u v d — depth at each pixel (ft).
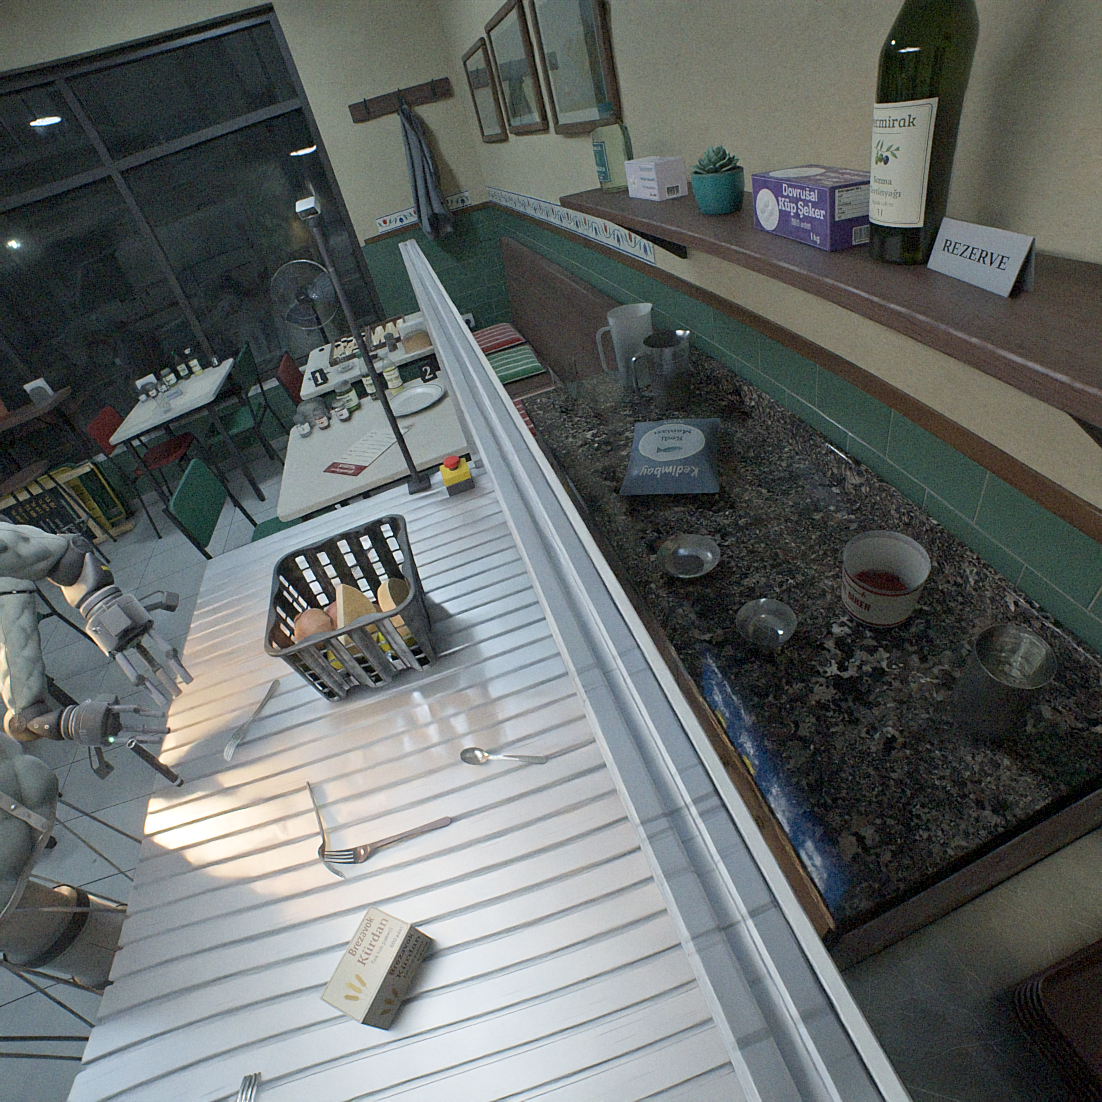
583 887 2.272
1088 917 1.303
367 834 2.645
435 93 9.439
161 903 2.505
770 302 3.497
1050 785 1.833
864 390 2.909
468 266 11.801
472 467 5.004
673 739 0.669
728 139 3.142
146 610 2.555
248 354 10.652
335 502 5.720
